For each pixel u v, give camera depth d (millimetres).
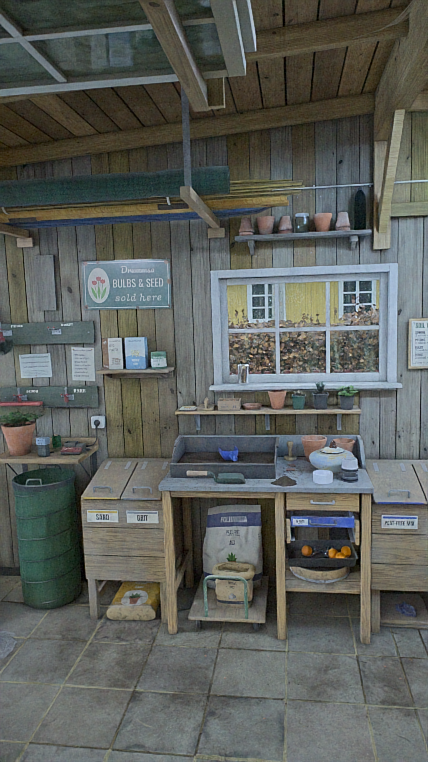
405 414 3298
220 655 2854
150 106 2921
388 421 3317
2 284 3523
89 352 3505
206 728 2364
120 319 3451
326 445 3348
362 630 2901
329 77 2775
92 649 2941
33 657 2889
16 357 3576
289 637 2991
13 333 3537
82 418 3572
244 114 3137
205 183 2459
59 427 3602
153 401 3493
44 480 3584
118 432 3552
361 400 3321
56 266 3460
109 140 3257
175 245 3344
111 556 3128
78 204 2759
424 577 2905
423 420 3287
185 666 2777
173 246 3347
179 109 3002
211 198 2692
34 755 2250
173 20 1054
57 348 3531
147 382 3482
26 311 3525
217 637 3013
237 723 2387
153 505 3053
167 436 3513
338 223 3097
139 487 3061
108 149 3265
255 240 3230
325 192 3190
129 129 3234
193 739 2305
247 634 3029
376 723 2362
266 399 3396
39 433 3627
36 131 3118
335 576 2994
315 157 3172
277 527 2887
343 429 3357
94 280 3434
